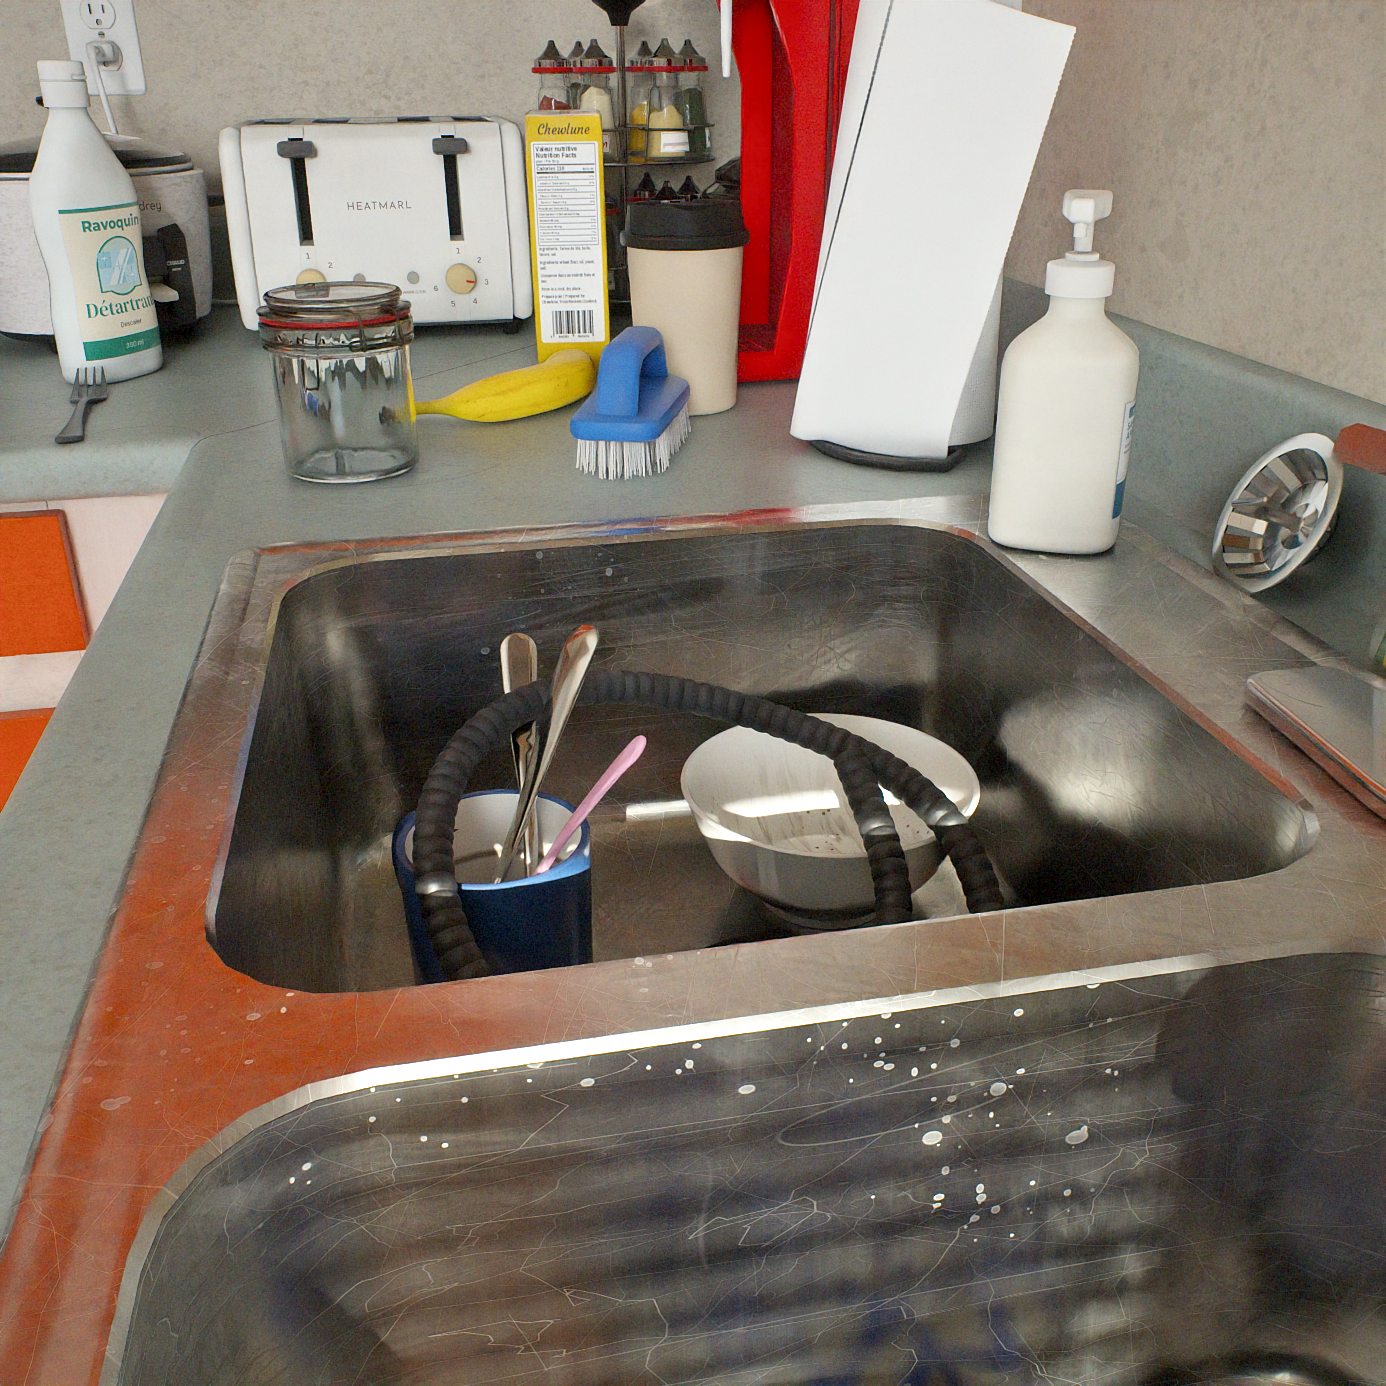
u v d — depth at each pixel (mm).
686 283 931
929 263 809
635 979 371
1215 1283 427
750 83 1084
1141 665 562
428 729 738
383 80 1455
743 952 382
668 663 752
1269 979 386
